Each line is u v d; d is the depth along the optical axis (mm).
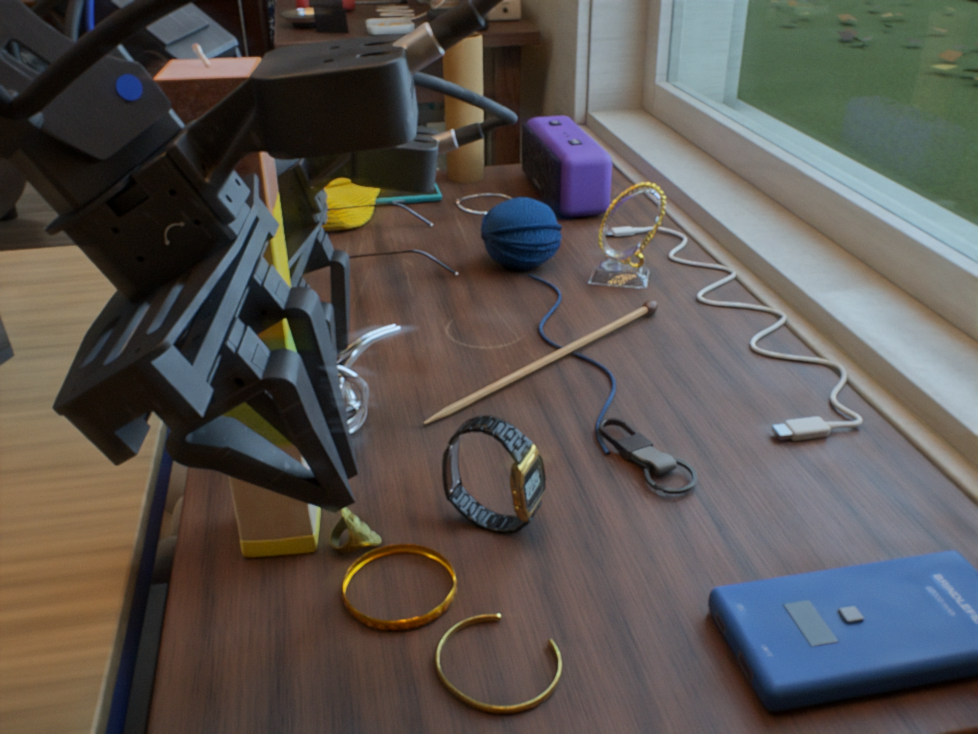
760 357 690
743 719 403
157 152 298
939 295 699
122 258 301
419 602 469
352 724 404
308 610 465
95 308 793
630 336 723
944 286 692
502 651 439
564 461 576
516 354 699
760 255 813
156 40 459
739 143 999
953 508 530
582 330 733
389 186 500
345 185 1020
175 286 297
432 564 494
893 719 402
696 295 788
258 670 431
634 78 1259
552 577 484
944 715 404
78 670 439
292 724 404
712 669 428
